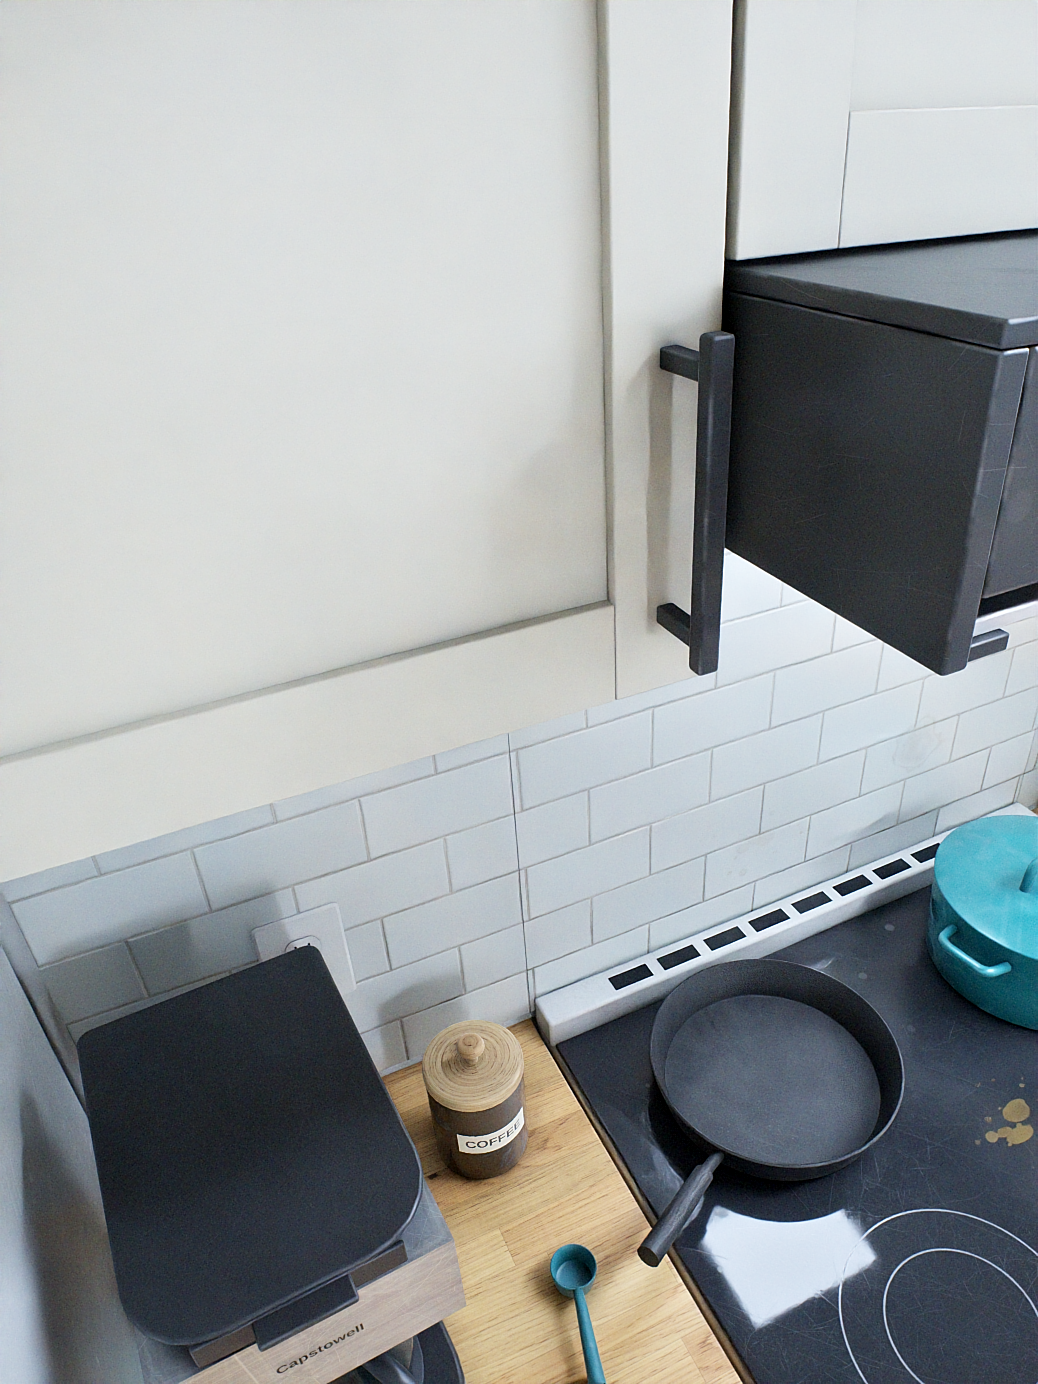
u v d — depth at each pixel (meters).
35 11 0.284
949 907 1.062
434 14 0.330
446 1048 0.918
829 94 0.397
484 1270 0.855
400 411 0.393
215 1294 0.531
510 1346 0.798
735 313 0.427
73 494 0.355
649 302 0.407
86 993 0.836
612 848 1.031
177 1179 0.594
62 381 0.336
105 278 0.327
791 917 1.167
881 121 0.412
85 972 0.826
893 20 0.401
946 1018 1.061
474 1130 0.887
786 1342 0.786
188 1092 0.650
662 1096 1.001
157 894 0.820
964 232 0.458
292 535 0.398
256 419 0.370
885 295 0.346
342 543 0.409
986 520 0.338
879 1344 0.779
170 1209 0.577
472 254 0.375
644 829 1.038
